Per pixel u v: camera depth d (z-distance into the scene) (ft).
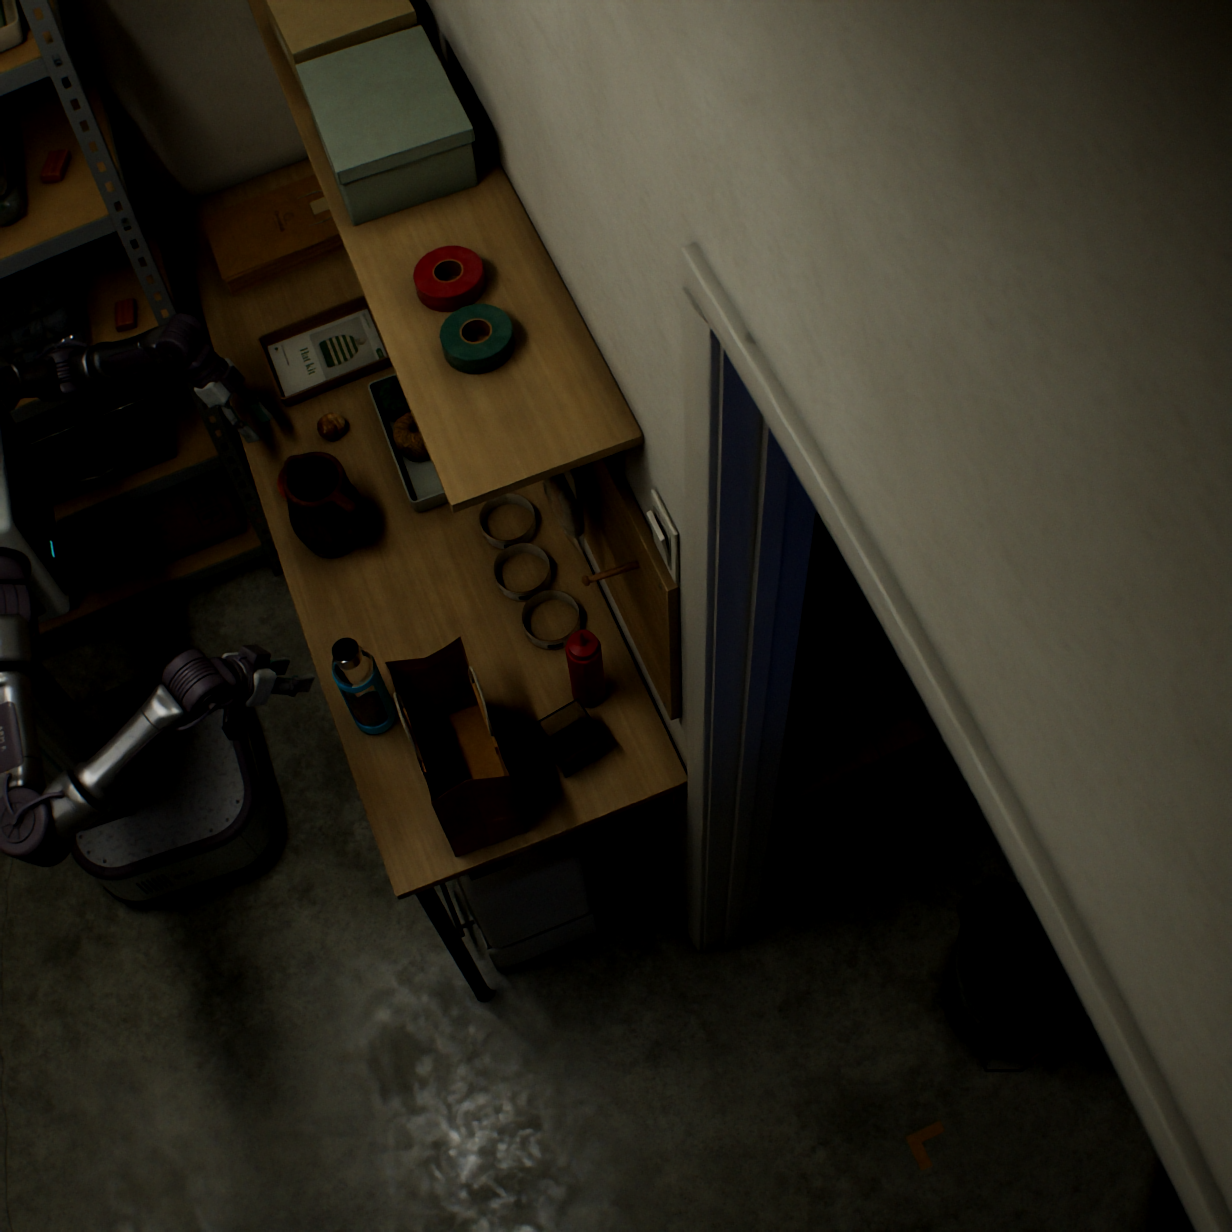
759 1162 9.213
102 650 11.238
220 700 6.174
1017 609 2.823
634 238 4.609
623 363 5.476
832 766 7.939
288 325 9.012
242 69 9.008
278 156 9.789
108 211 7.746
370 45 6.262
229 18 8.611
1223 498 1.954
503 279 6.002
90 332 8.989
